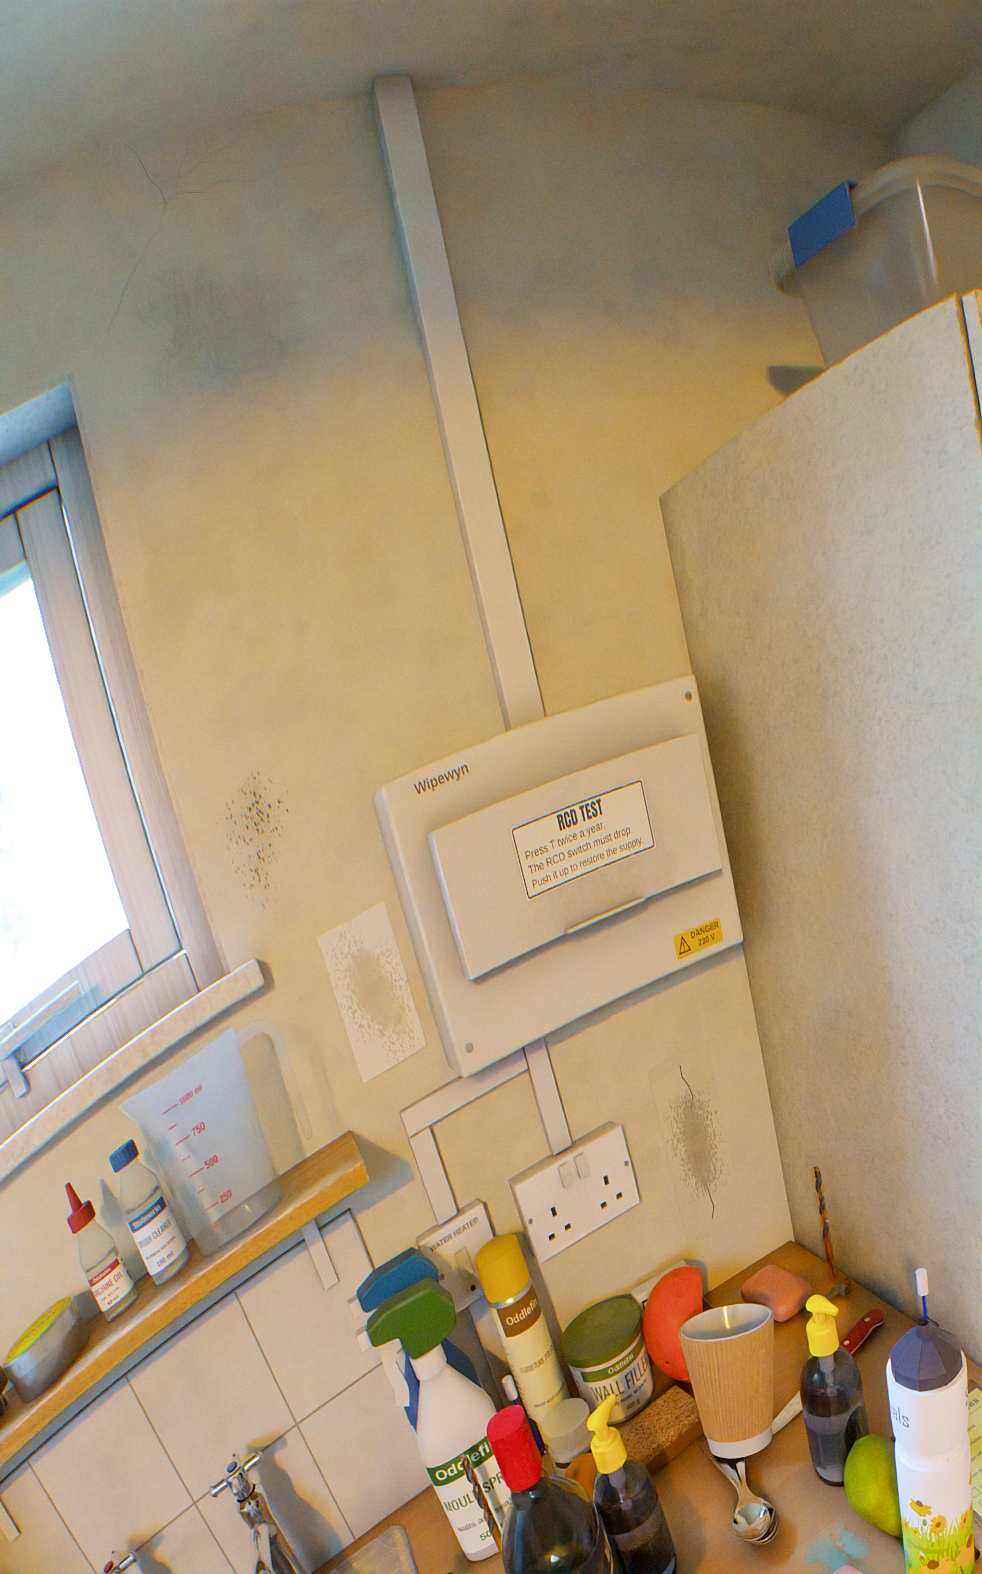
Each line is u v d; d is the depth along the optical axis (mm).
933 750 604
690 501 662
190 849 603
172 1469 811
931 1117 833
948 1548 683
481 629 672
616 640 752
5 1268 625
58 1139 622
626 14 316
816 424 499
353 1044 780
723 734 822
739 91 444
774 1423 944
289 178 325
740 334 633
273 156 305
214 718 563
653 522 707
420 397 517
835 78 438
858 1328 1008
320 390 461
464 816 687
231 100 250
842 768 701
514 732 677
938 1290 956
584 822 726
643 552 719
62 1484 730
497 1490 877
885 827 695
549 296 519
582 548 684
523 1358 949
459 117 363
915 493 475
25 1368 586
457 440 546
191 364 377
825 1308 767
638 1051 976
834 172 552
